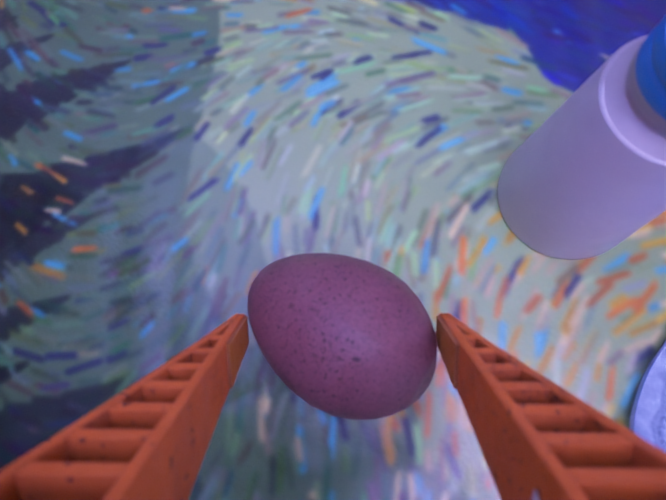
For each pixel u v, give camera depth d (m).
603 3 0.240
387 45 0.244
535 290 0.208
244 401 0.206
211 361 0.134
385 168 0.227
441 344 0.167
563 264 0.209
